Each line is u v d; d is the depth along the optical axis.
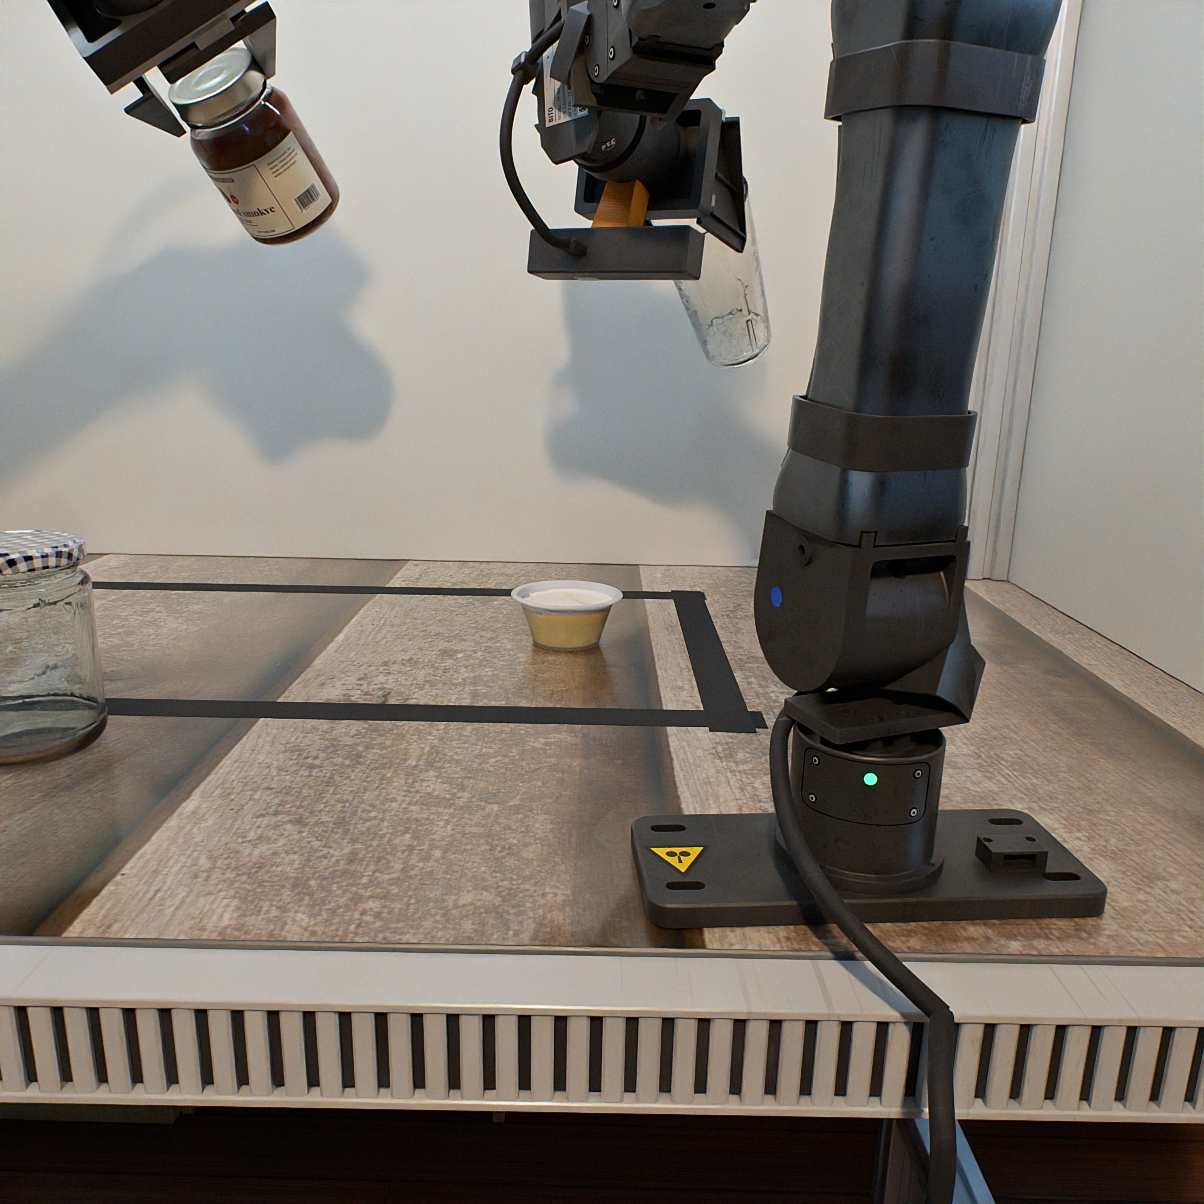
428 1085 0.346
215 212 0.921
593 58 0.548
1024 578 0.933
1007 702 0.632
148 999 0.336
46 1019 0.339
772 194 0.917
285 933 0.369
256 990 0.341
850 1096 0.347
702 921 0.377
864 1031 0.340
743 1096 0.348
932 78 0.311
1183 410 0.683
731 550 1.004
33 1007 0.338
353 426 0.972
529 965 0.358
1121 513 0.762
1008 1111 0.348
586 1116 1.335
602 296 0.940
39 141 0.905
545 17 0.589
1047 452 0.891
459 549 1.004
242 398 0.965
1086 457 0.819
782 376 0.960
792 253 0.930
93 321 0.946
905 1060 0.343
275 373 0.959
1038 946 0.371
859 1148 1.292
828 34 0.883
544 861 0.425
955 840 0.429
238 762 0.518
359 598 0.853
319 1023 0.339
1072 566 0.839
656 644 0.739
